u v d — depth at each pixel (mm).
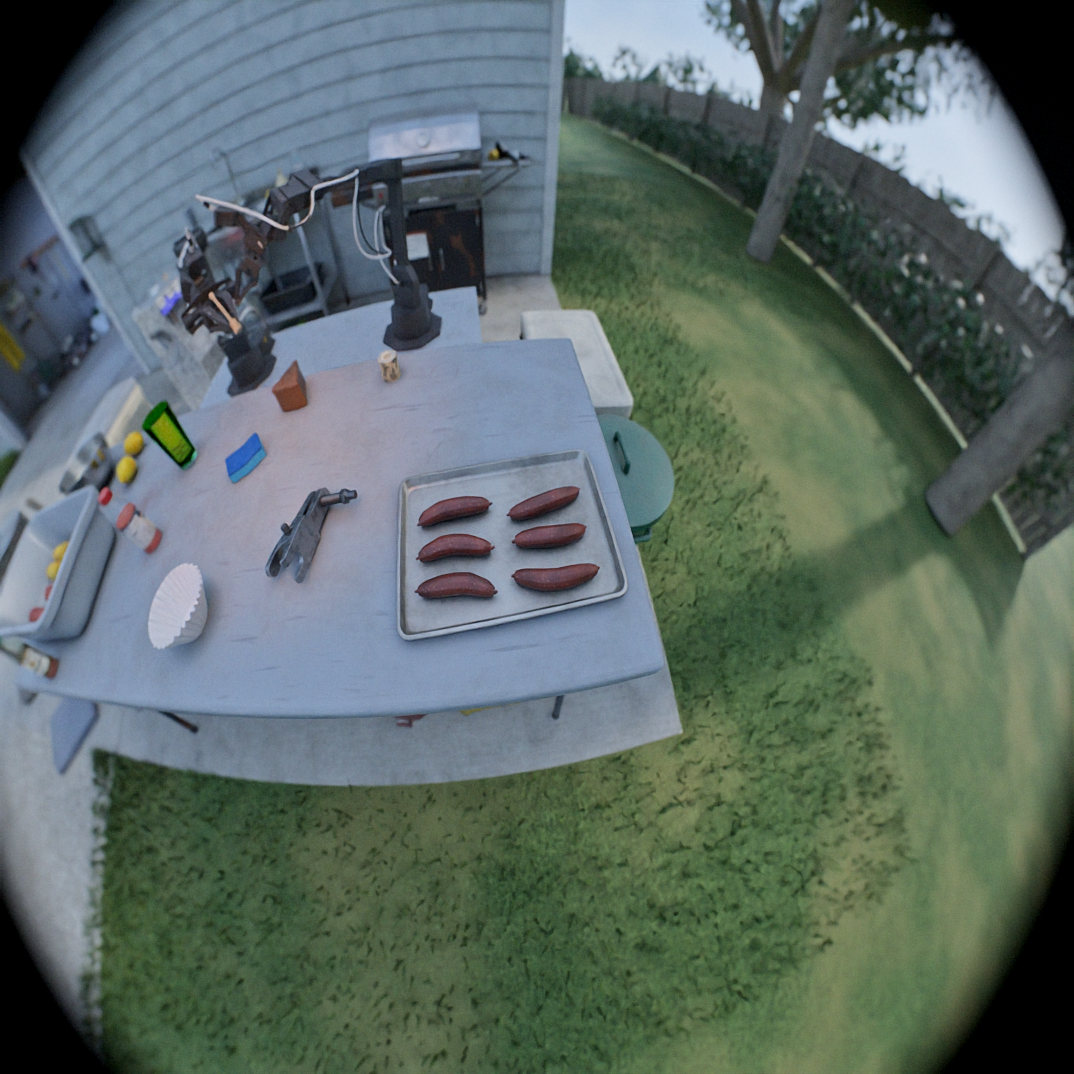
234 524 581
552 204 2181
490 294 2438
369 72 1324
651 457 1056
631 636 509
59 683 370
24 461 1811
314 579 535
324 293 2079
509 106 1641
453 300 1107
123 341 2809
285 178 1611
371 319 1061
